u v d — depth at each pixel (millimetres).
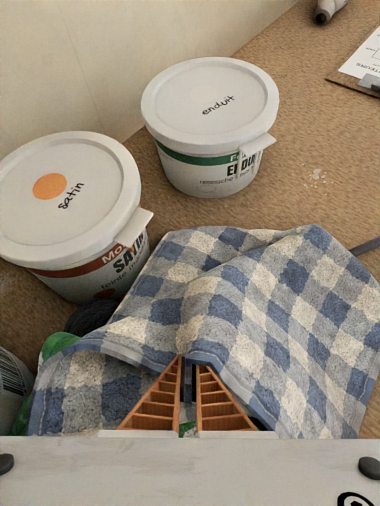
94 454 92
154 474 86
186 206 373
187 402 183
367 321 286
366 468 85
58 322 315
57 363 188
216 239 324
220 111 321
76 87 370
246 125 303
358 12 546
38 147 282
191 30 458
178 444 96
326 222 348
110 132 444
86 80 375
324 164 388
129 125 464
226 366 182
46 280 274
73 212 247
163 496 79
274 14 593
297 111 437
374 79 450
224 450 94
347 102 439
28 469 87
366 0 562
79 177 264
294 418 203
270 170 390
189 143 299
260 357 207
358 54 483
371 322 285
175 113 324
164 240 321
